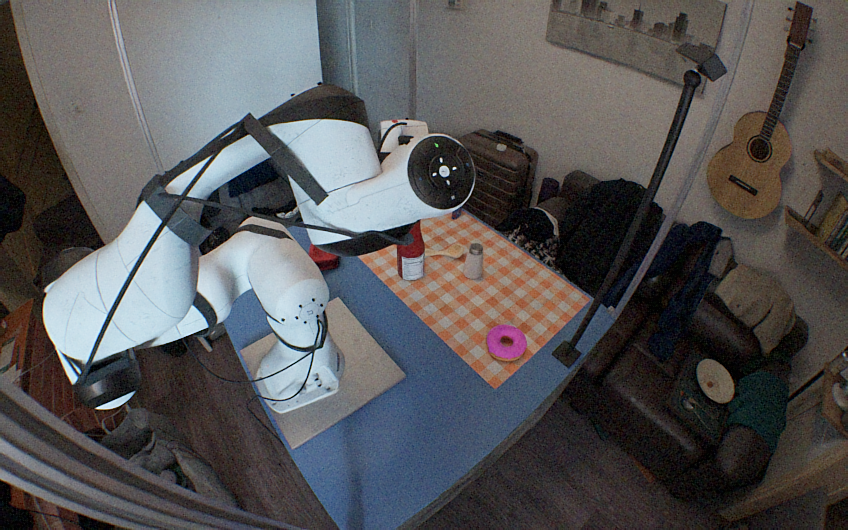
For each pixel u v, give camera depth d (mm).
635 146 1576
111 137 1426
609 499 1260
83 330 223
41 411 53
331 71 3648
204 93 1699
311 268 519
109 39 1112
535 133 2060
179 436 1298
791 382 1158
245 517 159
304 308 494
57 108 1087
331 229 313
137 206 259
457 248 1112
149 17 1201
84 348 231
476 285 1022
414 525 1055
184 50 1459
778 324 1016
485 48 2011
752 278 1131
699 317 1284
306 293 491
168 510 90
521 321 929
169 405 1505
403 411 740
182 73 1533
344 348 841
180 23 1345
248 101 1925
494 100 2183
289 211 2073
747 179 1090
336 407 726
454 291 1004
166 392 1558
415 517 1078
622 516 1190
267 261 507
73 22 901
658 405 1140
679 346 1344
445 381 798
